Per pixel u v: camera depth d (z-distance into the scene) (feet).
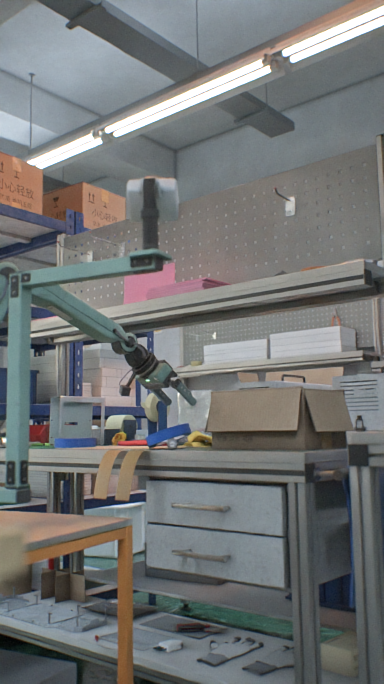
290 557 4.528
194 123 17.963
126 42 12.170
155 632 6.408
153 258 3.816
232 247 7.140
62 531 4.289
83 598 7.556
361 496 4.012
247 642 5.978
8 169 9.273
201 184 18.922
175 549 5.111
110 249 8.398
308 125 16.779
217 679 5.185
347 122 16.068
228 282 7.133
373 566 3.886
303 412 4.865
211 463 4.912
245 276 6.994
